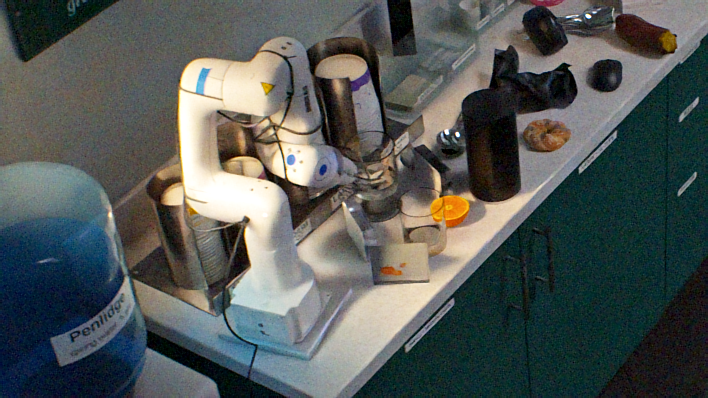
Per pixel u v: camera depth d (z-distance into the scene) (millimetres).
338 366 2609
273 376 2597
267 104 2417
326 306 2701
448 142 3055
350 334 2666
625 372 3823
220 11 2908
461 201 2879
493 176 2872
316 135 2592
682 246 3778
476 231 2862
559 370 3384
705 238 3898
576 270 3283
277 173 2666
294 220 2899
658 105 3365
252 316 2611
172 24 2806
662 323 3947
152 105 2833
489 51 3311
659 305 3777
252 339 2645
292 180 2641
